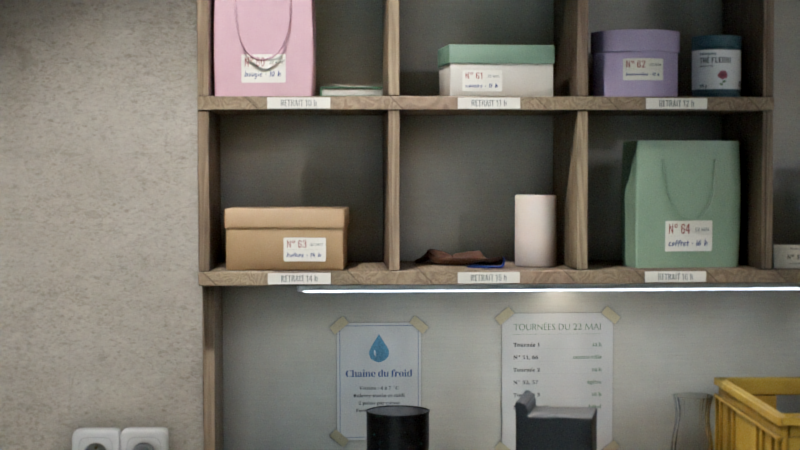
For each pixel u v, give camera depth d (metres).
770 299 2.644
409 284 2.354
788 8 2.624
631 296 2.631
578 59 2.356
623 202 2.477
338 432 2.612
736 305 2.641
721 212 2.433
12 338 2.613
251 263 2.373
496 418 2.628
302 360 2.606
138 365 2.626
